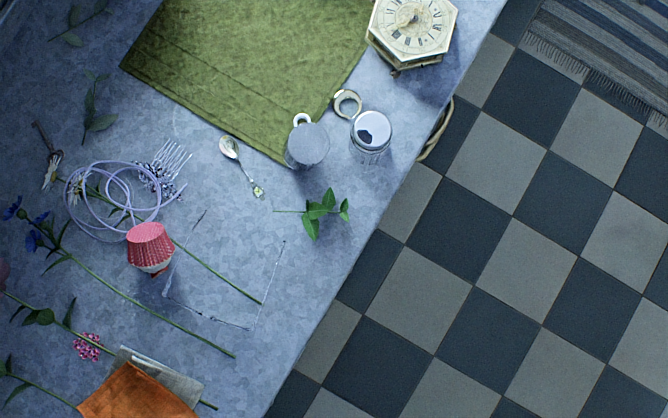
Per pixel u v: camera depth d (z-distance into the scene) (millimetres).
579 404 2142
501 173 2225
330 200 1287
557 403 2143
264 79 1322
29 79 1327
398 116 1320
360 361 2158
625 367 2156
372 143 1207
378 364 2157
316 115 1315
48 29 1338
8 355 1267
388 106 1322
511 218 2209
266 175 1306
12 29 1313
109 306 1278
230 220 1297
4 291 1238
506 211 2211
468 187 2219
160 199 1288
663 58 2267
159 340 1272
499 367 2156
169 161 1309
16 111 1319
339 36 1333
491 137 2238
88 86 1325
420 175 2223
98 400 1250
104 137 1314
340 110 1321
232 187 1304
